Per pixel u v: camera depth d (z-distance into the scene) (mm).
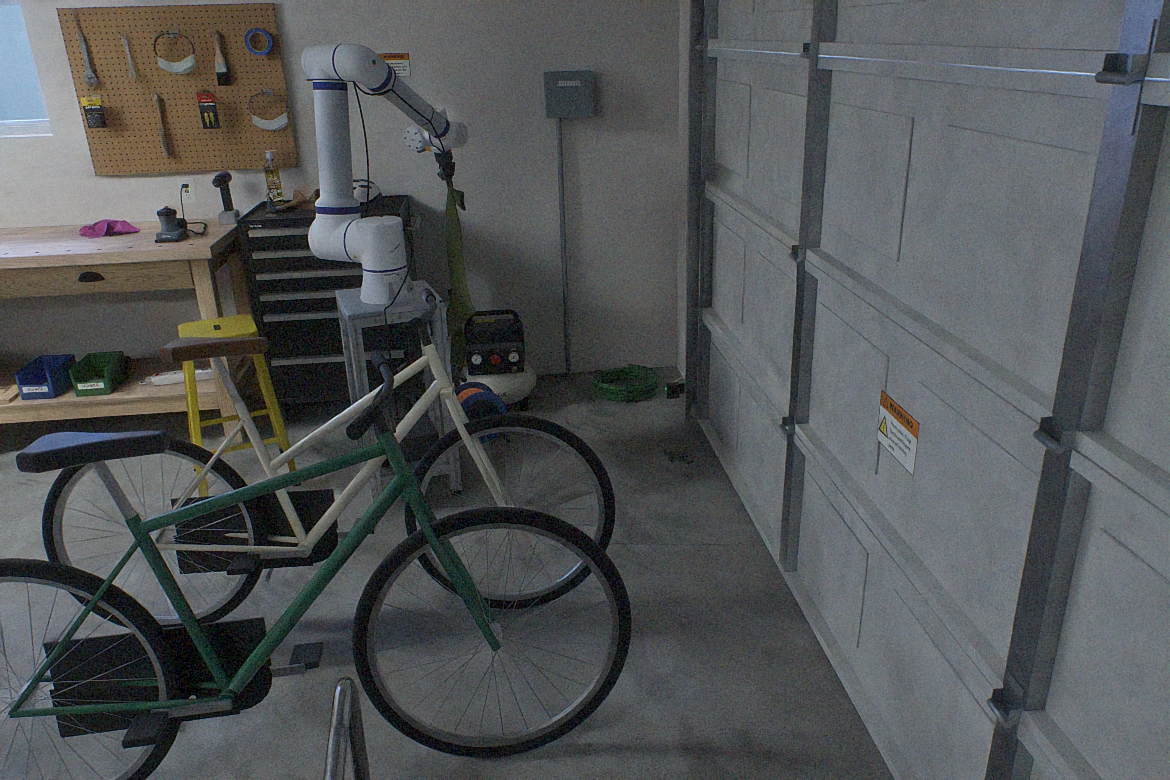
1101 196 1246
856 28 2117
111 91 3909
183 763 2221
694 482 3517
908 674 2055
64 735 2067
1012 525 1583
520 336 4134
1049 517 1420
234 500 1926
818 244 2452
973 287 1657
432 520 2069
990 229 1586
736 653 2554
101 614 2664
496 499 2615
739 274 3277
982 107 1599
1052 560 1421
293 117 4056
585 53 4096
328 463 1941
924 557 1954
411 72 4042
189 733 2317
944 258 1758
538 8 4002
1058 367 1432
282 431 3501
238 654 2082
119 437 1849
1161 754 1247
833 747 2213
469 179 4248
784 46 2523
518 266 4432
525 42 4049
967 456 1723
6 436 4109
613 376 4521
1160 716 1244
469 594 2031
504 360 4086
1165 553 1223
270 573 2873
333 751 1096
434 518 2073
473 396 3738
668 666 2510
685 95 4073
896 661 2117
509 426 2606
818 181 2386
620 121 4227
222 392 3882
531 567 2991
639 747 2230
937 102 1758
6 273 3605
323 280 3869
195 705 1999
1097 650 1371
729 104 3250
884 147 1991
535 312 4532
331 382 4046
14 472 3761
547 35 4049
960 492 1760
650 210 4403
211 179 4115
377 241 3113
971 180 1638
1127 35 1170
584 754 2214
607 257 4467
